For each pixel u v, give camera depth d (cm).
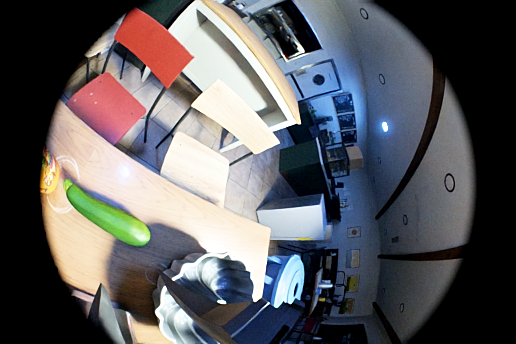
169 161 50.6
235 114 52.5
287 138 363.2
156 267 17.9
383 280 226.7
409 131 114.8
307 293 353.7
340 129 384.8
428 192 86.9
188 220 27.6
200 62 74.1
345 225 473.0
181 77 96.3
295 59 219.2
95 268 6.5
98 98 16.1
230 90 40.6
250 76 87.7
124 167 16.3
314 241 297.6
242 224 43.2
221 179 77.0
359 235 415.1
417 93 53.4
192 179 60.4
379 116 220.7
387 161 253.3
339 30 107.8
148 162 73.8
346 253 412.8
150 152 75.3
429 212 82.0
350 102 279.4
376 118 244.1
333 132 364.3
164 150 85.9
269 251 189.8
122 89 25.7
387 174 268.9
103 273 7.7
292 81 284.1
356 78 210.3
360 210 458.4
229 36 40.9
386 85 123.3
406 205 167.1
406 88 72.0
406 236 154.5
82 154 7.7
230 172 149.3
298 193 339.0
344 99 279.9
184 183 56.3
